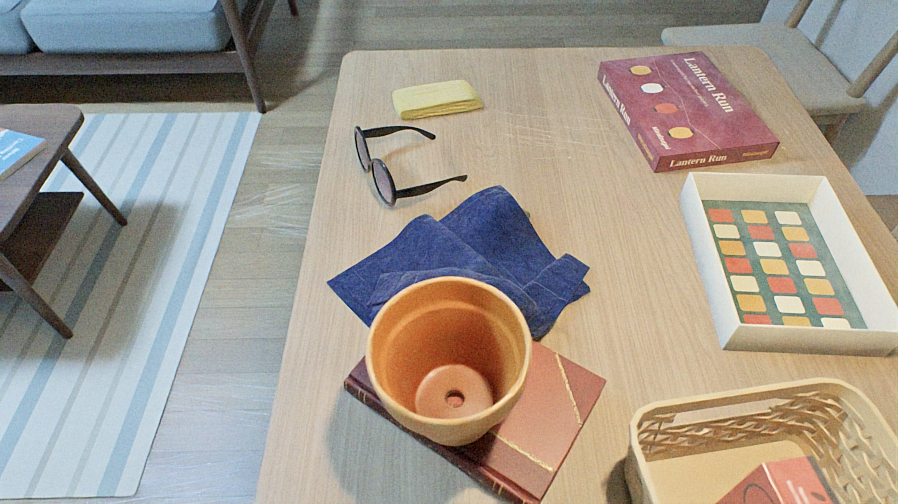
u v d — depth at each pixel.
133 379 1.423
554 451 0.552
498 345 0.544
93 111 2.155
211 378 1.429
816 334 0.622
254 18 2.078
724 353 0.655
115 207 1.711
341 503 0.552
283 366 0.648
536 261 0.739
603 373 0.640
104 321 1.535
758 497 0.465
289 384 0.634
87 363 1.453
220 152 1.987
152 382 1.417
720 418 0.539
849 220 0.717
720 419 0.539
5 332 1.515
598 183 0.841
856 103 1.417
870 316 0.670
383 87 1.004
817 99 1.418
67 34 1.865
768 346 0.646
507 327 0.524
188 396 1.398
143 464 1.285
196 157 1.970
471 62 1.054
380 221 0.794
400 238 0.761
